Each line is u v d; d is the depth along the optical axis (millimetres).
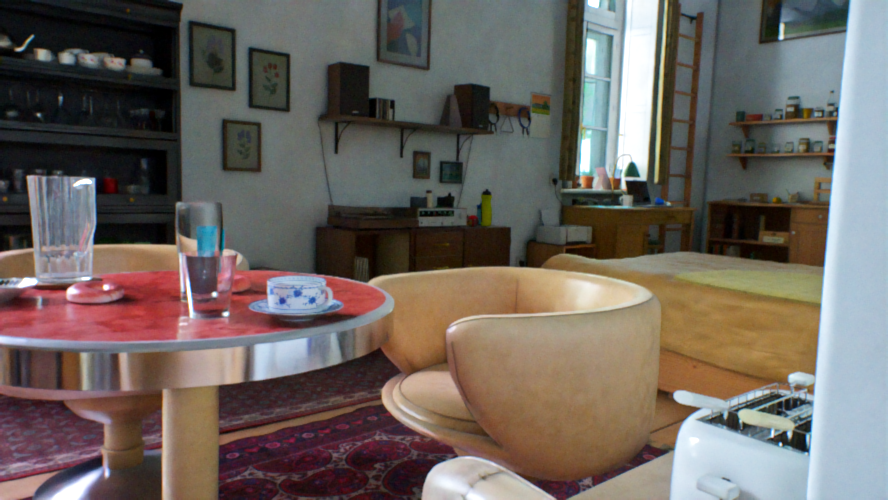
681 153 6775
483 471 598
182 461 1239
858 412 478
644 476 1066
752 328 2664
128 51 3274
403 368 1751
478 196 4948
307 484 2012
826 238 5923
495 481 580
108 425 1927
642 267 3204
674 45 6232
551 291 1835
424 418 1434
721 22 6949
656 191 6538
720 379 2779
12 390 1698
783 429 656
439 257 4192
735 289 2746
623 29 6478
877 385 469
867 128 467
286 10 3811
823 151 6291
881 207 462
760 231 6537
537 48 5222
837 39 6175
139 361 895
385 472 2105
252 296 1270
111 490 1851
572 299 1792
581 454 1315
